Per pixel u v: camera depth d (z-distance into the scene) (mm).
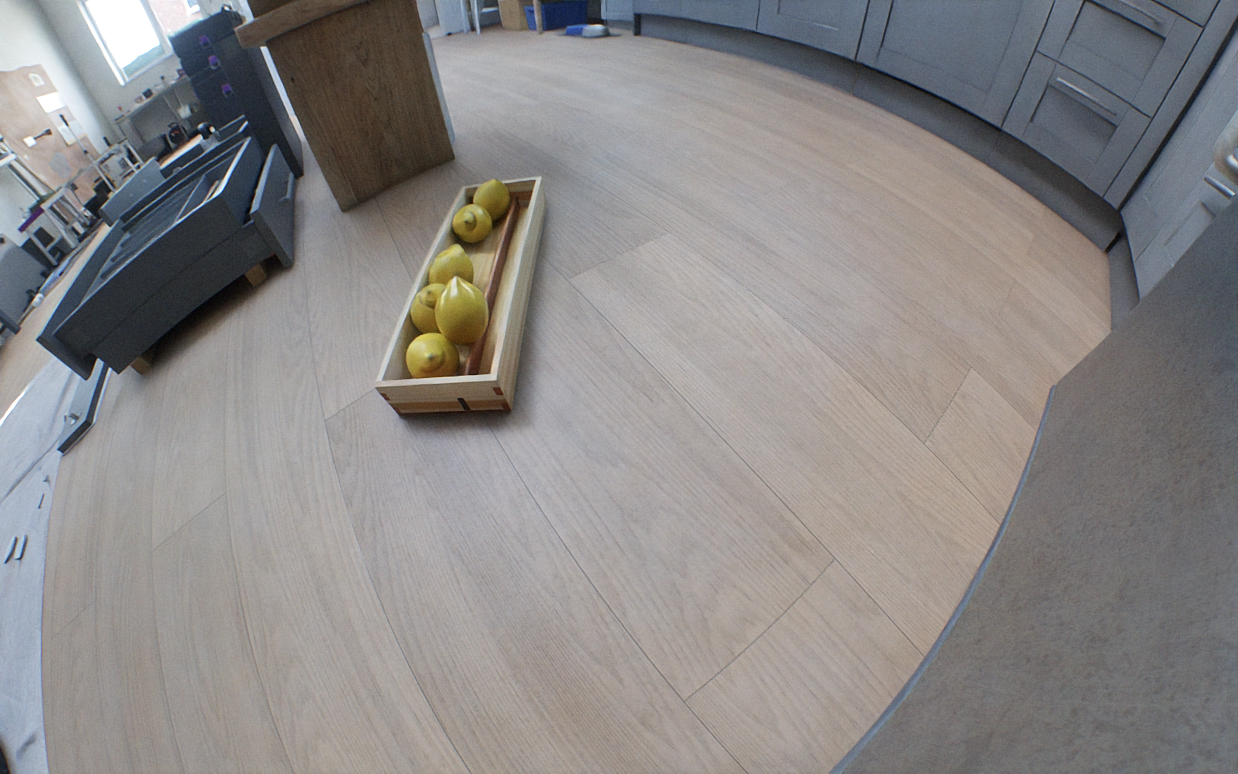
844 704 256
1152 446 130
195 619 263
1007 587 201
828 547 338
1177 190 305
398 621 300
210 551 312
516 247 582
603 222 624
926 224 662
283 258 596
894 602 302
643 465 391
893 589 309
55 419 398
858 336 484
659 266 557
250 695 232
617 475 386
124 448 381
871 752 176
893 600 303
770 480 379
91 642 199
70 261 1077
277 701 236
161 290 443
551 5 2012
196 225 441
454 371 417
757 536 348
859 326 494
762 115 961
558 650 295
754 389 439
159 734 173
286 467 383
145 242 481
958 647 199
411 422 420
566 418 422
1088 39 426
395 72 586
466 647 292
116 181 2039
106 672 187
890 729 183
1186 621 54
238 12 1175
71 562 251
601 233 606
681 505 368
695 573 332
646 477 384
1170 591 69
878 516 351
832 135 906
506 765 236
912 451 389
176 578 285
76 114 1342
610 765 239
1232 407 72
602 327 493
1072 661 100
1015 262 616
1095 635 98
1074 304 553
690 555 341
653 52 1499
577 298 523
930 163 871
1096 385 247
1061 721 81
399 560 333
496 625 305
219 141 775
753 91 1116
